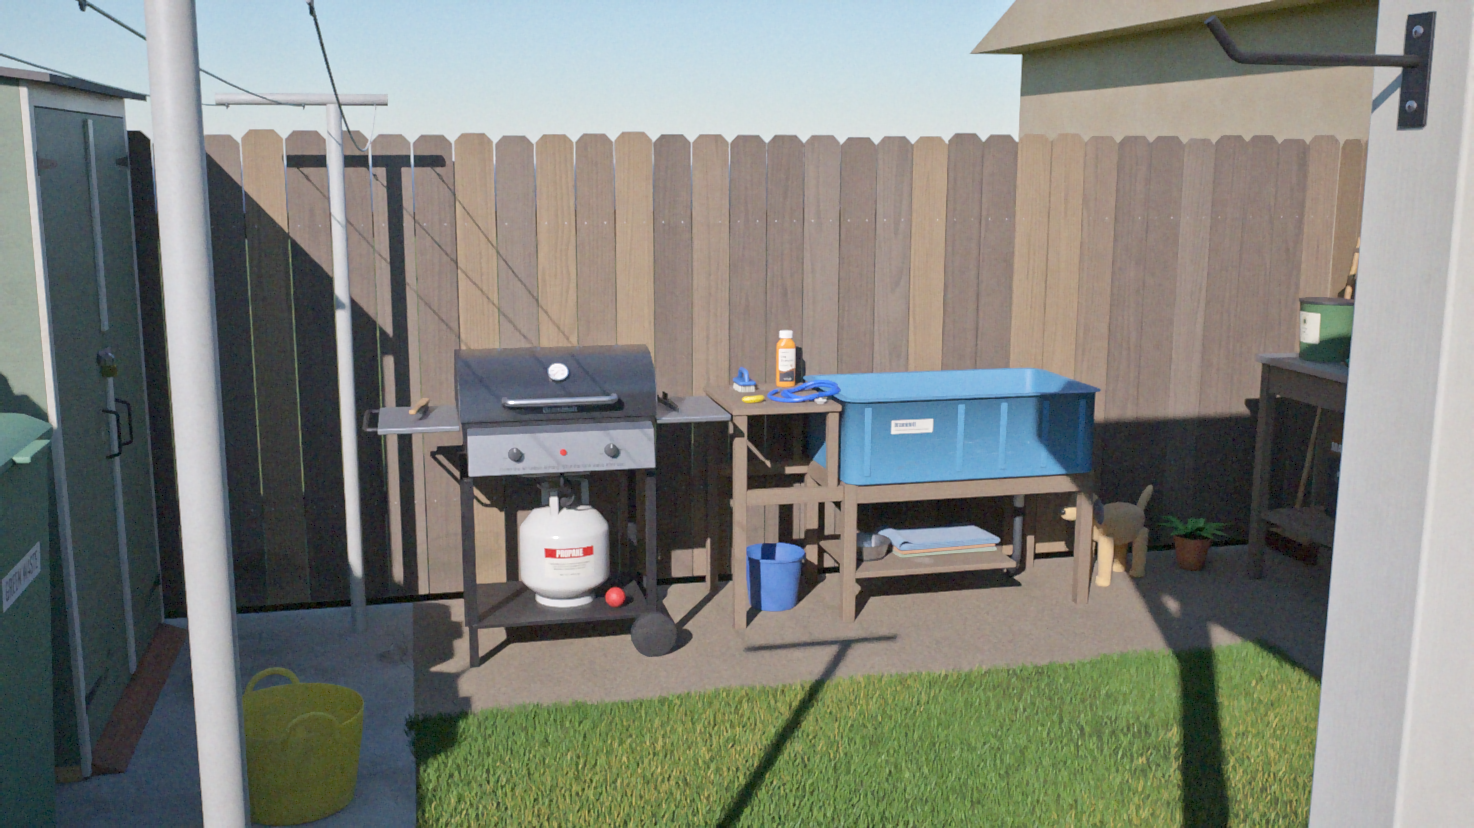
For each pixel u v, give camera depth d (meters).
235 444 4.808
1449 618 0.890
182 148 1.337
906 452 4.753
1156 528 5.695
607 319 5.022
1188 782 3.574
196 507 1.401
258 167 4.660
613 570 5.201
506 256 4.900
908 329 5.299
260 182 4.670
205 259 1.369
